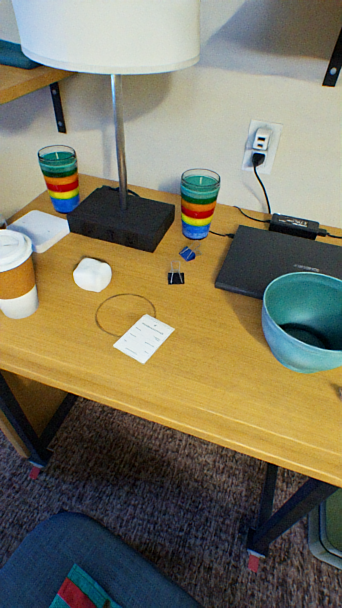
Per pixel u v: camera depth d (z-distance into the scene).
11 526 1.020
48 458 1.088
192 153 0.869
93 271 0.634
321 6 0.625
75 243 0.763
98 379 0.545
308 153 0.784
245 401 0.515
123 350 0.564
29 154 1.030
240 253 0.736
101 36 0.455
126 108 0.846
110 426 1.243
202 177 0.743
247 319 0.630
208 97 0.771
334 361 0.475
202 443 1.217
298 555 1.007
